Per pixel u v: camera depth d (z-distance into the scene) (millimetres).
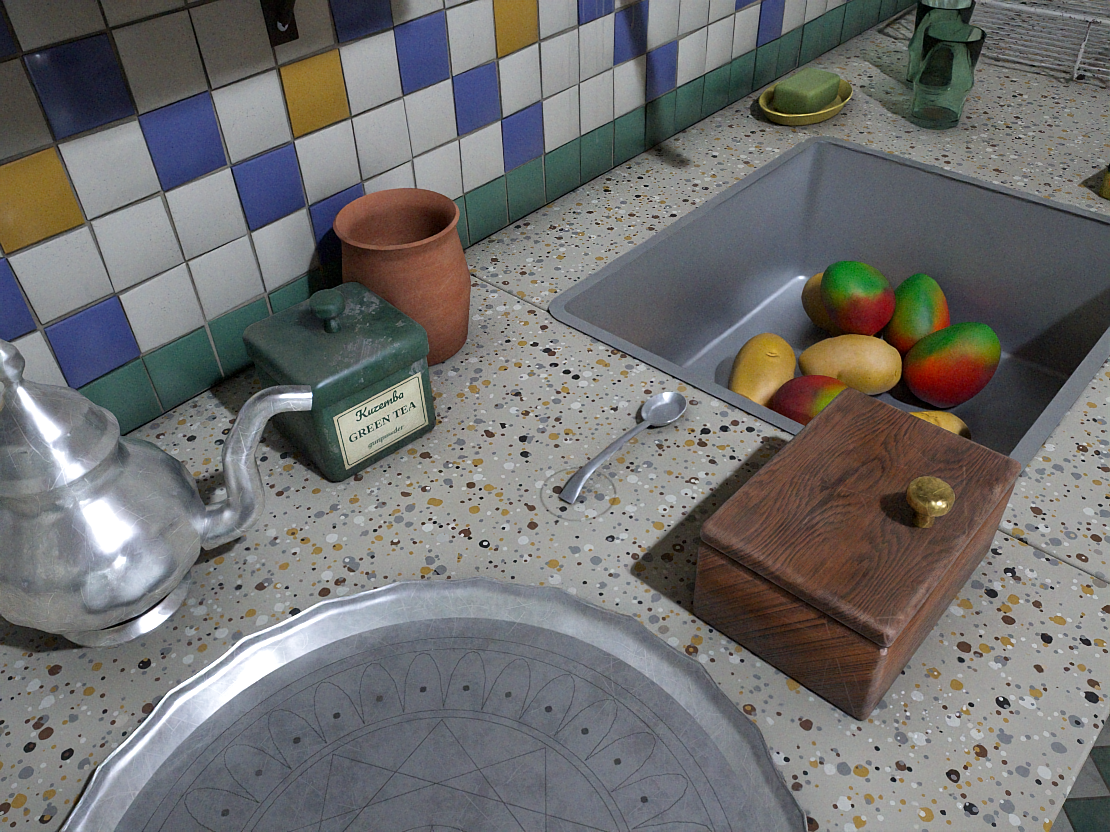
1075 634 494
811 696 471
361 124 679
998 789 431
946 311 907
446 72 719
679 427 631
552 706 467
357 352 568
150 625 512
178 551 484
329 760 448
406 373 591
